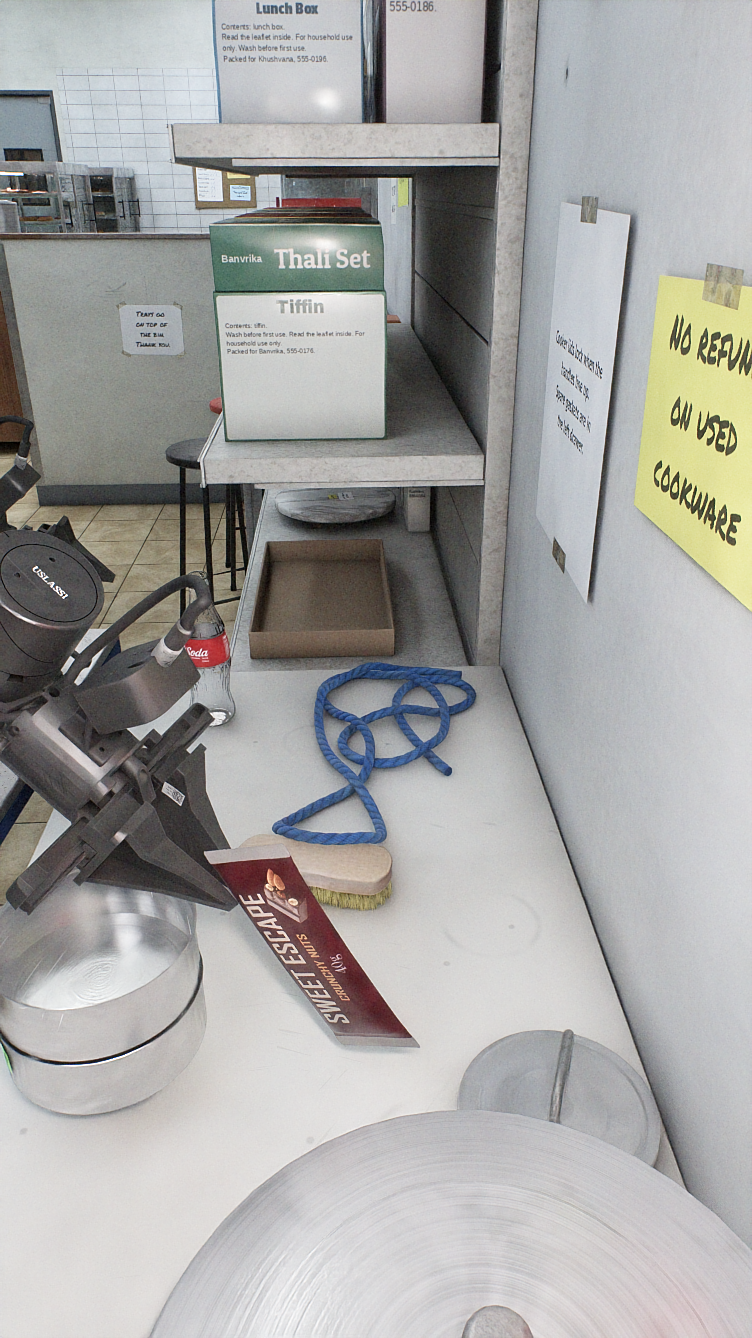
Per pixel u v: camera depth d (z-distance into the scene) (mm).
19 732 497
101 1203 562
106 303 4305
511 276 1008
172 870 507
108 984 587
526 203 978
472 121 1020
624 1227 370
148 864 524
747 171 457
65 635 460
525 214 982
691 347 520
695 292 512
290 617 1418
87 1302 512
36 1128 607
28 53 7588
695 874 547
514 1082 620
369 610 1441
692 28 522
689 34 527
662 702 596
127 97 7751
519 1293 344
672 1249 365
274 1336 335
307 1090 631
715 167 495
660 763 603
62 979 591
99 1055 536
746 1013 482
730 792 494
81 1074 540
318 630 1376
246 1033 674
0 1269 528
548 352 893
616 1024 680
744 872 479
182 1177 576
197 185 8053
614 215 657
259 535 1768
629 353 646
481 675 1168
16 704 487
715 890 518
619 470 676
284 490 1905
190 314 4343
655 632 606
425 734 1042
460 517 1408
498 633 1201
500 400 1067
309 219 1173
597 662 747
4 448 5760
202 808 534
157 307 4321
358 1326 335
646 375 612
